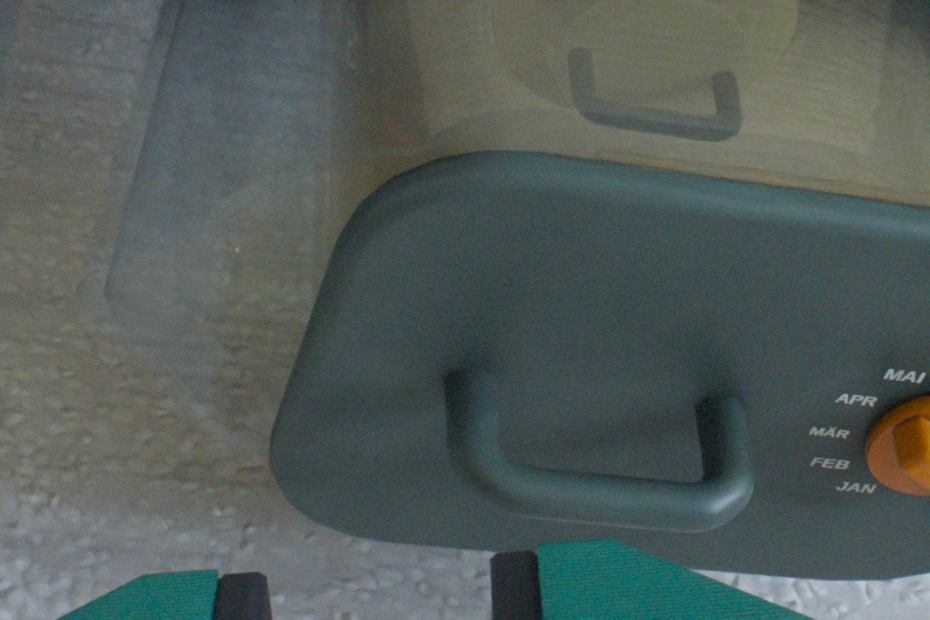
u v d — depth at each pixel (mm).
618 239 426
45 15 630
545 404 458
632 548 98
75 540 511
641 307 440
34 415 532
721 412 459
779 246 432
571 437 467
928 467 460
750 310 445
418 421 457
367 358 442
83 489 522
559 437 466
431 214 415
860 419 474
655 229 425
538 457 470
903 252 437
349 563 530
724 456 452
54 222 577
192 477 534
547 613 92
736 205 425
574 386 455
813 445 478
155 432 540
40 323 552
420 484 473
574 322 441
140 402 545
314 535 533
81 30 631
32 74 612
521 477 431
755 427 472
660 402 462
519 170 414
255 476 540
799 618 91
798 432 474
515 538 490
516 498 430
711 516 442
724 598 93
